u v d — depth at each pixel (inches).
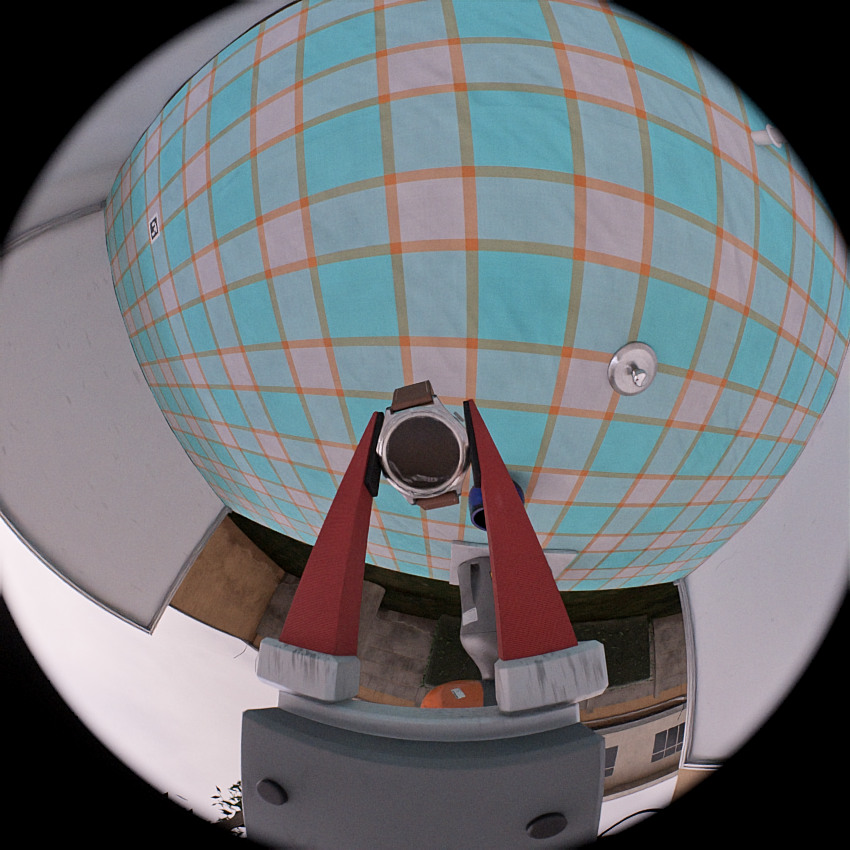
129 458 19.07
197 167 6.48
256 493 26.80
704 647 9.73
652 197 4.83
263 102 4.41
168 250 10.17
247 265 10.43
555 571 20.36
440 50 2.84
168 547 23.45
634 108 2.50
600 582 21.84
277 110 4.91
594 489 13.86
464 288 9.43
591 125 3.91
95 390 13.66
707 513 12.50
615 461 12.28
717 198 3.15
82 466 11.67
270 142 6.12
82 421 11.97
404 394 3.43
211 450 24.32
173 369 17.64
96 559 10.98
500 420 12.68
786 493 6.84
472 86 4.04
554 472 13.81
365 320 11.22
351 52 2.89
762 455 8.03
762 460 8.18
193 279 11.42
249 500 29.34
